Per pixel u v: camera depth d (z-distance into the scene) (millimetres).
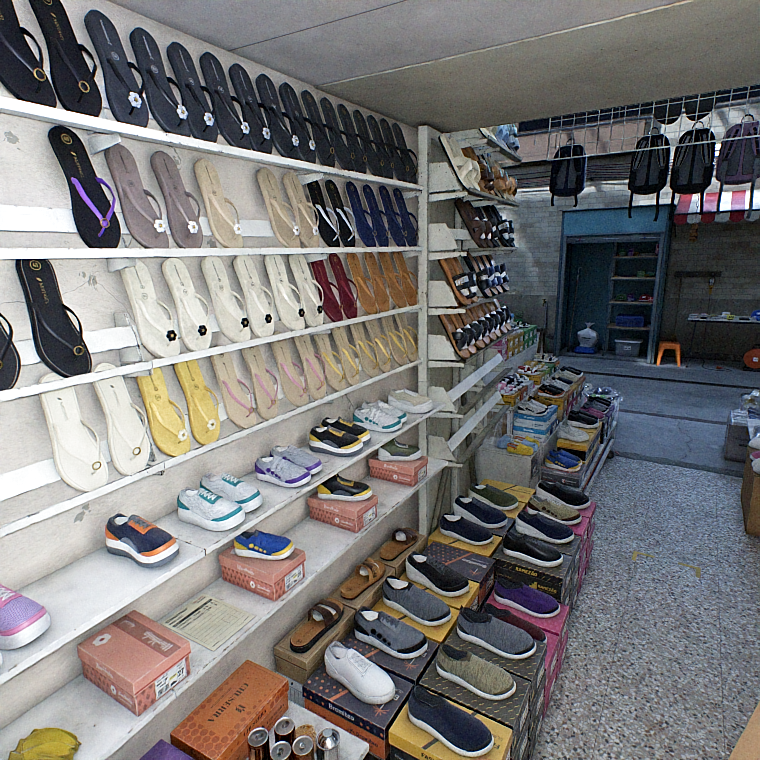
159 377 1359
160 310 1307
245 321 1480
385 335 2392
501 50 1501
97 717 1190
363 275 2093
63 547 1238
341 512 1914
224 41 1420
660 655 2428
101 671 1231
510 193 3131
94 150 1185
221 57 1472
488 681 1762
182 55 1332
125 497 1357
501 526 2803
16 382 1116
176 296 1358
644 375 7495
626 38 1449
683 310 8452
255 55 1520
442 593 2273
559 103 2071
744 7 1297
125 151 1234
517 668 1889
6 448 1114
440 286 2450
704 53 1591
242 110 1482
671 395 6493
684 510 3714
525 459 3435
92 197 1148
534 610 2318
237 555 1622
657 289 7916
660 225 7730
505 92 1903
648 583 2929
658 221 7732
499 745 1608
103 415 1283
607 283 8901
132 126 1150
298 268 1773
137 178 1241
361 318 1994
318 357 1873
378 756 1710
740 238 7901
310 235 1729
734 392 6577
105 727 1165
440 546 2648
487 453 3567
